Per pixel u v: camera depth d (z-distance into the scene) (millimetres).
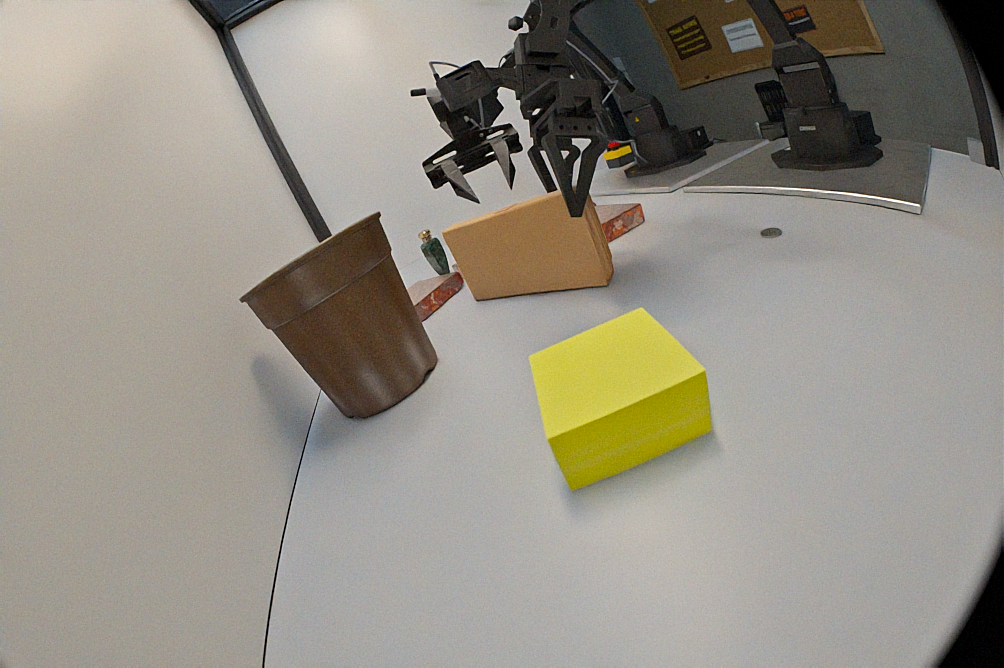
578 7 247
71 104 123
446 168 477
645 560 113
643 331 181
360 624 137
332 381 315
